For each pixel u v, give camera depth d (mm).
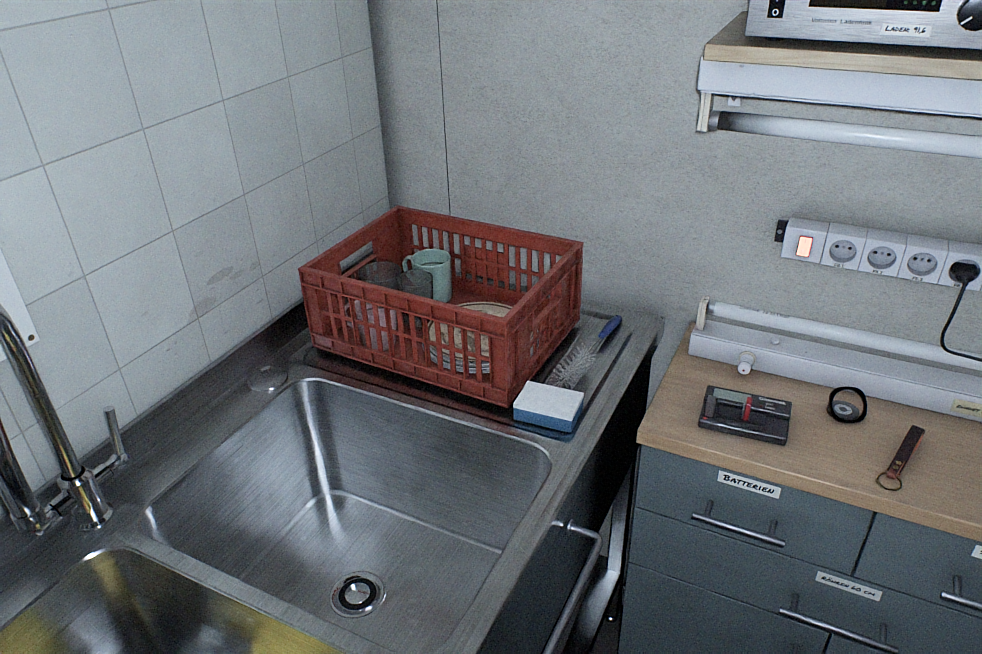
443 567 1216
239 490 1173
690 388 1217
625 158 1299
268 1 1129
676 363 1278
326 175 1349
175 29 991
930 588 1047
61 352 945
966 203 1092
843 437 1103
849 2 830
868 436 1104
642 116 1248
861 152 1122
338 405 1259
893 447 1082
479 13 1287
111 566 960
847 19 841
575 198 1384
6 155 829
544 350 1261
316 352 1328
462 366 1211
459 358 1210
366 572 1210
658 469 1167
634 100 1240
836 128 925
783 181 1196
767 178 1205
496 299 1437
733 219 1266
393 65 1419
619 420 1240
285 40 1179
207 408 1188
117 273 994
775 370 1235
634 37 1189
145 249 1026
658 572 1289
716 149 1219
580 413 1152
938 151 886
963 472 1034
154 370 1088
